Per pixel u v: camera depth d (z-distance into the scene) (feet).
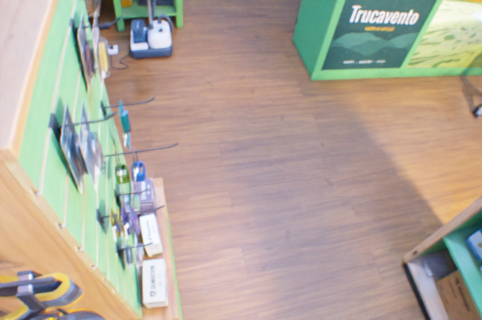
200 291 5.782
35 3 1.590
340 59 9.129
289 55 10.056
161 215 4.514
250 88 8.973
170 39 9.062
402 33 8.815
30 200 1.382
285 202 7.079
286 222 6.808
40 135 1.426
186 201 6.790
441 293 5.828
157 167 7.167
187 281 5.855
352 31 8.410
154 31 8.837
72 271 2.128
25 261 1.861
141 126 7.757
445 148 8.662
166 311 3.796
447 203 7.597
